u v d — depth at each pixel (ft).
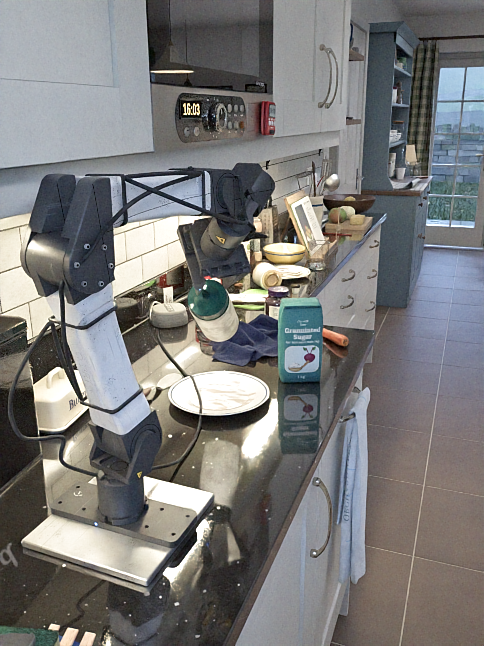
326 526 4.320
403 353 12.695
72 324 2.275
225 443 3.413
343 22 6.799
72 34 2.394
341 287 8.257
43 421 3.532
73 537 2.605
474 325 14.344
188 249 3.223
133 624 2.201
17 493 2.973
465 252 21.927
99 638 2.143
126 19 2.695
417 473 8.444
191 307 3.485
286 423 3.630
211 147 3.884
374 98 14.432
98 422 2.573
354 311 9.626
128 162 2.970
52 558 2.533
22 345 3.059
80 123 2.461
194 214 2.624
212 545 2.603
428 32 20.424
